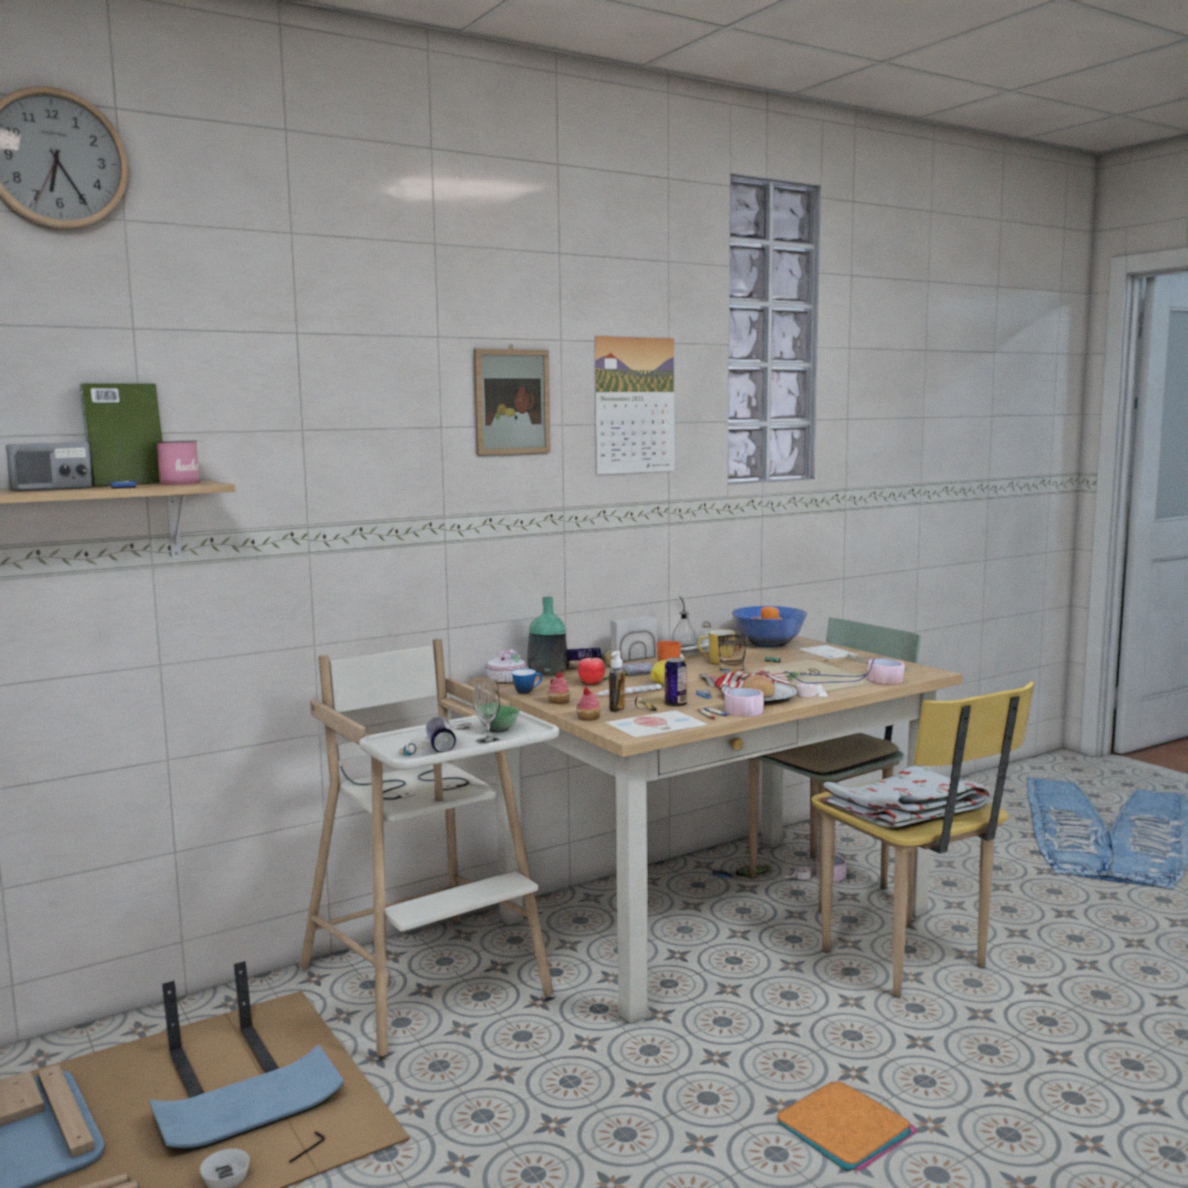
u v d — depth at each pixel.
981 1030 2.717
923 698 3.208
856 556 4.079
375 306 2.963
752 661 3.405
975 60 3.283
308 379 2.891
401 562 3.102
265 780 2.972
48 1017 2.751
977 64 3.322
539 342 3.246
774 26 2.968
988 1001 2.849
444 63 2.977
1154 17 2.938
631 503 3.502
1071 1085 2.493
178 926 2.897
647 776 2.704
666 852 3.771
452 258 3.064
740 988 2.928
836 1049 2.644
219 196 2.713
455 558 3.191
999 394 4.394
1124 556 5.013
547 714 2.861
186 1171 2.236
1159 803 4.230
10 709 2.612
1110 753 4.859
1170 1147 2.281
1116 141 4.319
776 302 3.743
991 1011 2.801
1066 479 4.704
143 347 2.664
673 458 3.561
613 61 3.234
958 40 3.102
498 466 3.227
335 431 2.949
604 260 3.329
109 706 2.731
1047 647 4.789
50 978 2.741
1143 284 4.818
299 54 2.770
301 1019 2.792
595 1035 2.717
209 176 2.694
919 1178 2.199
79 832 2.732
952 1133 2.333
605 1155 2.278
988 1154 2.267
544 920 3.334
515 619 3.327
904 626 4.273
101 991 2.812
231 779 2.921
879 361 4.010
